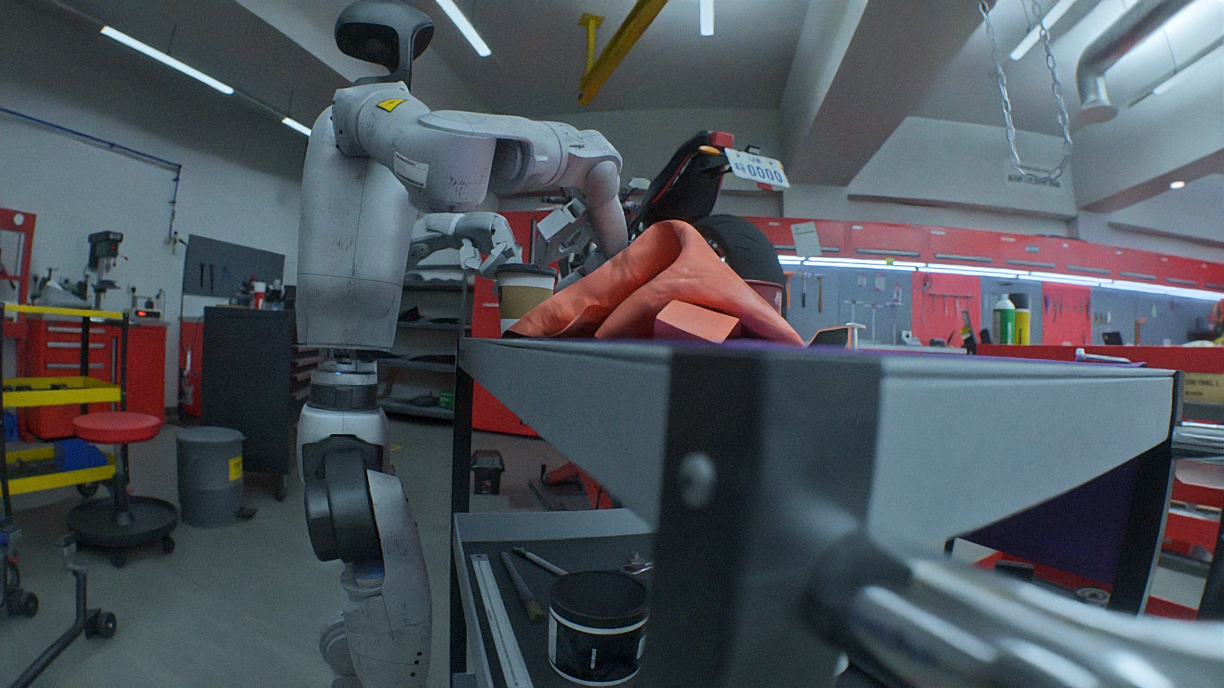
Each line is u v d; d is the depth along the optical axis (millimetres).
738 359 83
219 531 1772
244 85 4004
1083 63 1916
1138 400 143
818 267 4174
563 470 2585
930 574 62
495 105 4630
